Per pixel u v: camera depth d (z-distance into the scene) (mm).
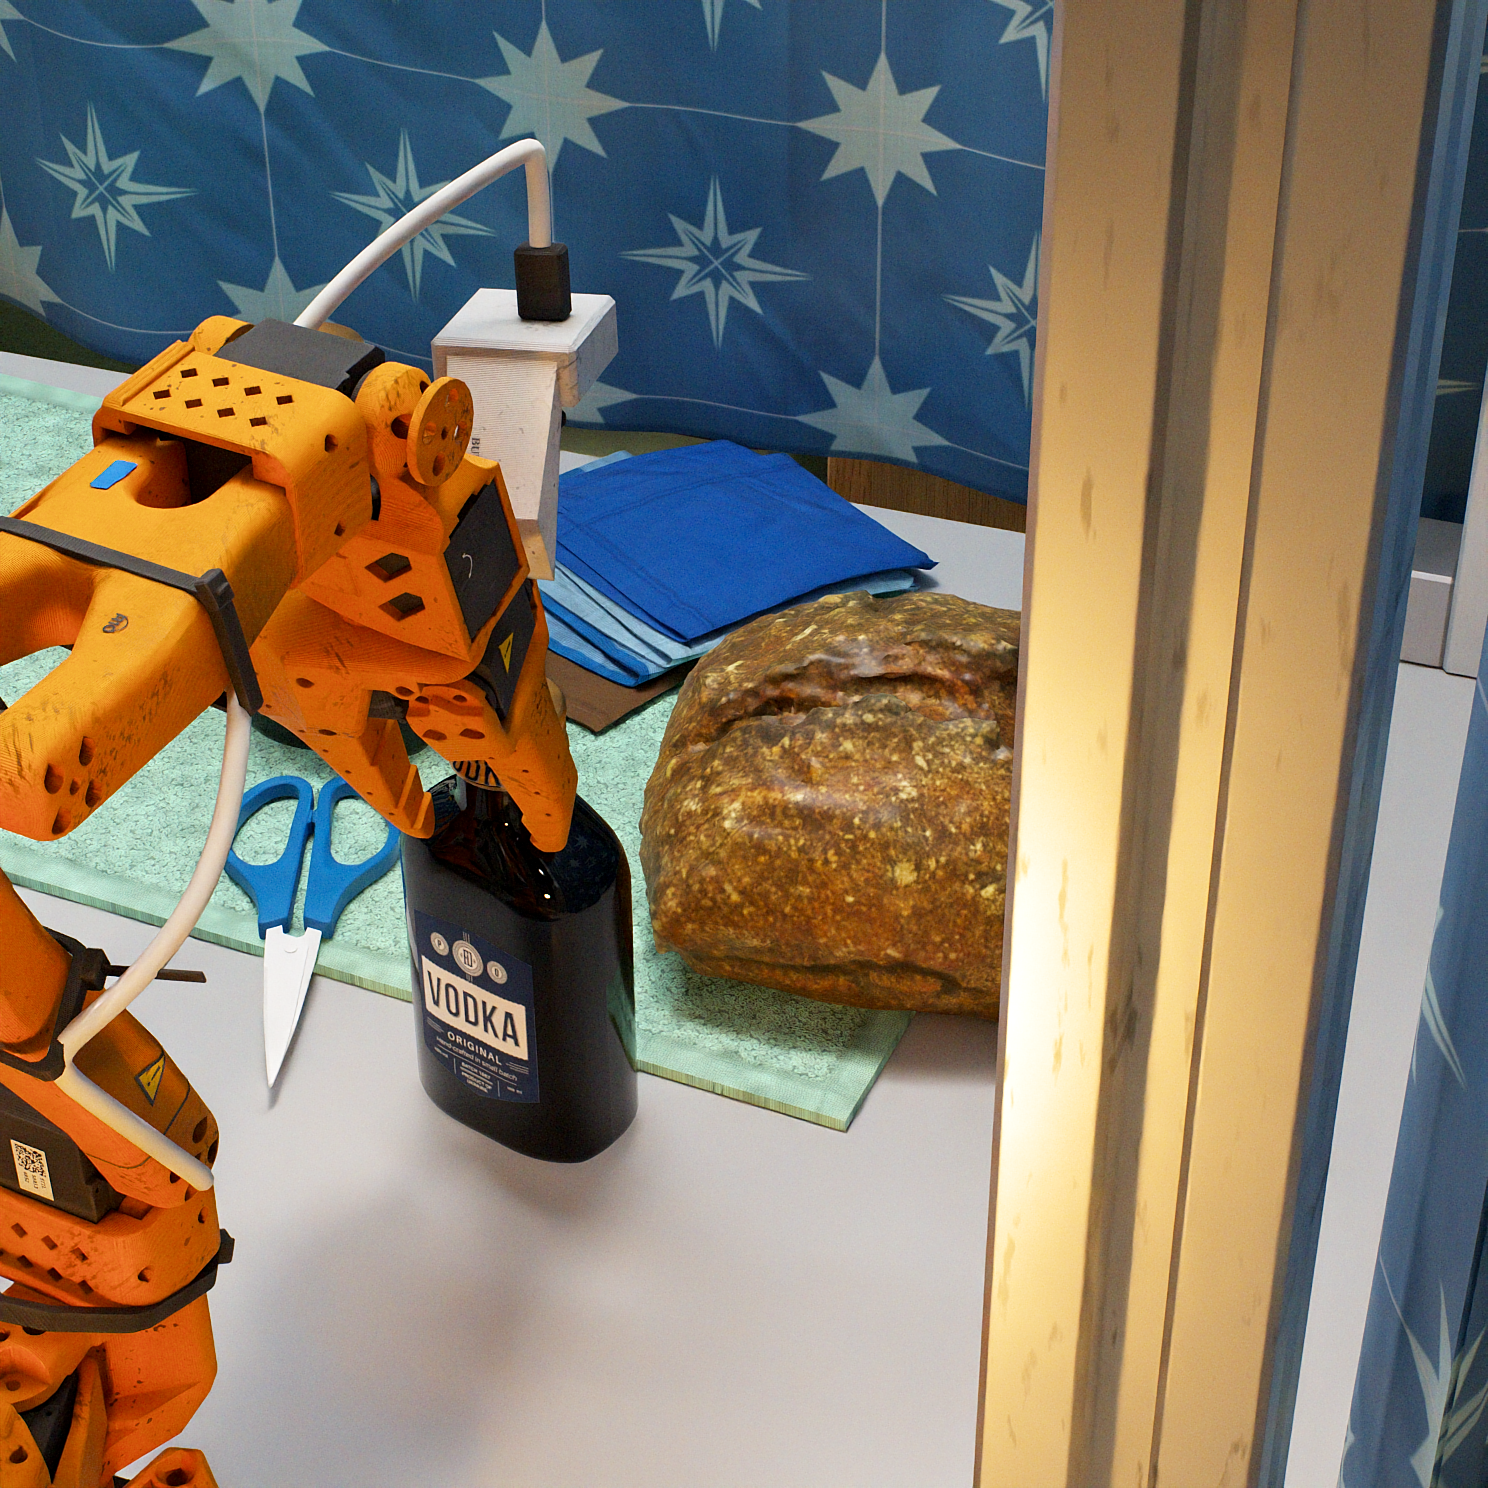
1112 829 397
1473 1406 441
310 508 700
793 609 1011
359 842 1028
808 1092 937
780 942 939
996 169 1119
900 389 1190
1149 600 378
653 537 1133
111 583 666
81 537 679
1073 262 355
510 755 801
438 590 747
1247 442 371
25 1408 729
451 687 779
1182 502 378
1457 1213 502
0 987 644
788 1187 913
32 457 1209
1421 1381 528
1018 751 396
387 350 1249
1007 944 414
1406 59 330
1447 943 496
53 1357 730
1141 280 353
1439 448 1124
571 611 1112
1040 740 393
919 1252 893
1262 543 367
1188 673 392
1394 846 1031
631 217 1176
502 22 1145
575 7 1130
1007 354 1157
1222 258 359
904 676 956
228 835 666
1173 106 341
